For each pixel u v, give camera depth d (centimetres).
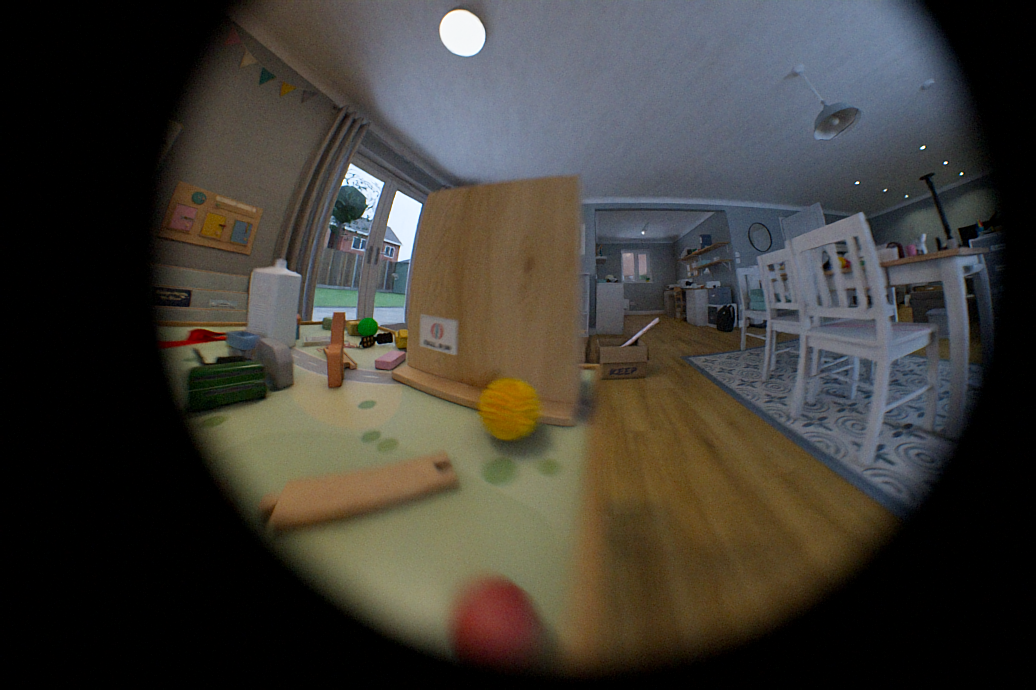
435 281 32.5
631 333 300.1
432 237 34.7
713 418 69.6
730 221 306.4
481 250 32.6
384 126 145.6
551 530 7.4
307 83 63.3
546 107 157.7
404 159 189.2
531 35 92.4
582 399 28.8
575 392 25.8
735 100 124.5
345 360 23.4
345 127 100.8
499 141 199.7
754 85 104.7
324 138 87.5
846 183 178.7
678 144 195.8
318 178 88.2
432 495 8.3
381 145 153.9
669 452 54.0
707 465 43.2
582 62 114.2
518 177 276.6
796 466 28.4
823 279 50.1
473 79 120.9
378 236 175.7
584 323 297.0
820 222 201.5
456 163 231.5
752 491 27.4
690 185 279.1
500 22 80.9
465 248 33.1
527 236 32.1
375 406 16.6
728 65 96.4
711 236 368.3
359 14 46.8
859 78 54.3
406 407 18.9
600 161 239.9
